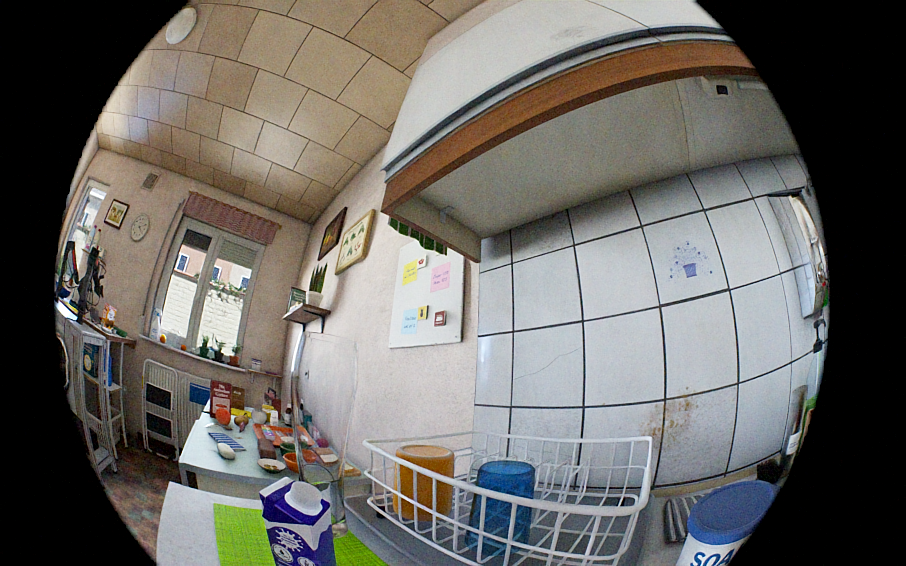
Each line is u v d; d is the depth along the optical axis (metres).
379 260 1.074
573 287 0.472
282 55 0.734
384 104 1.217
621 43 0.148
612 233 0.430
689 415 0.240
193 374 1.381
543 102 0.245
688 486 0.182
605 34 0.152
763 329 0.152
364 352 0.972
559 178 0.433
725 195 0.230
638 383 0.332
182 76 0.449
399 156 0.456
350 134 1.429
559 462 0.386
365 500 0.312
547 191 0.474
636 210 0.395
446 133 0.369
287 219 2.291
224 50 0.494
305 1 0.434
